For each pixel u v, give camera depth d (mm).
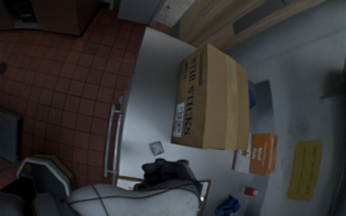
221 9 679
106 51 1155
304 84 384
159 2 1076
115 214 50
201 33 868
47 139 761
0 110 402
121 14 1196
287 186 348
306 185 253
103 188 63
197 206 87
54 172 574
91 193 55
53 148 776
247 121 320
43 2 413
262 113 583
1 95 478
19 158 510
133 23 1351
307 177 267
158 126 335
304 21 325
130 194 68
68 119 898
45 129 766
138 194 72
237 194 450
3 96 498
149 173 141
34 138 686
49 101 822
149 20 1348
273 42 561
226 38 622
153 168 143
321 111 284
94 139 984
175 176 152
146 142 312
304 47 366
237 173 462
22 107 650
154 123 331
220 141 254
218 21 699
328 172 167
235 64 340
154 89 347
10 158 400
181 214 74
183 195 82
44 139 744
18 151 546
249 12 466
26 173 427
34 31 723
